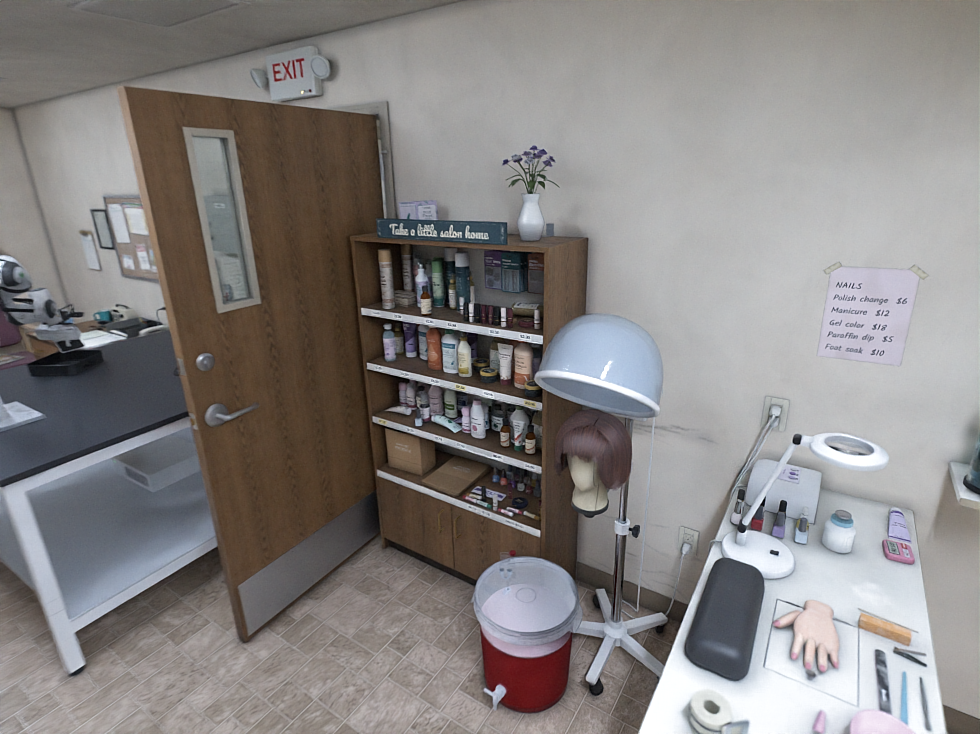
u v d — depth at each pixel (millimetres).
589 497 1509
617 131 1809
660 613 2143
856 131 1461
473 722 1828
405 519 2529
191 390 1801
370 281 2316
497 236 1809
